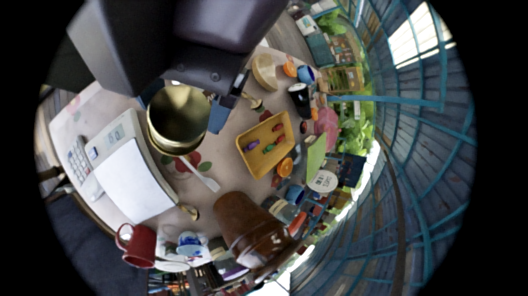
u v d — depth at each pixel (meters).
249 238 0.099
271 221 0.135
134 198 0.056
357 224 1.351
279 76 0.287
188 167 0.164
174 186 0.143
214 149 0.197
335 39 1.346
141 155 0.078
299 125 0.392
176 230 0.129
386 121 1.023
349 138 5.229
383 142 1.185
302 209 3.281
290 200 0.367
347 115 4.956
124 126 0.051
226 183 0.223
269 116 0.280
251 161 0.255
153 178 0.092
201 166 0.182
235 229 0.120
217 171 0.206
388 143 0.962
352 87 2.041
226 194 0.217
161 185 0.105
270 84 0.227
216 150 0.200
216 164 0.203
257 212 0.161
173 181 0.143
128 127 0.058
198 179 0.179
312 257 3.431
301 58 1.812
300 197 0.415
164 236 0.097
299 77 0.342
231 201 0.192
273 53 0.256
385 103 0.914
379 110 1.369
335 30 2.064
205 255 0.175
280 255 0.066
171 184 0.139
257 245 0.087
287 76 0.314
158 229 0.092
